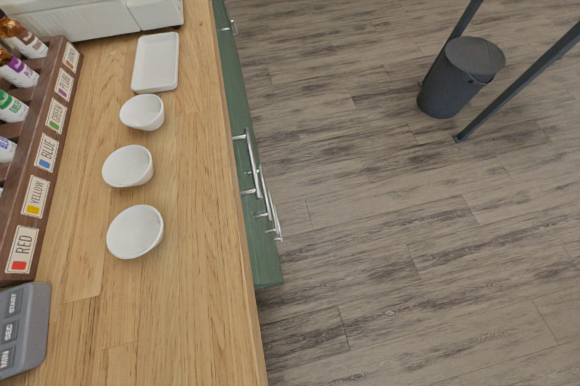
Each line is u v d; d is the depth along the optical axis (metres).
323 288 1.047
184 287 0.229
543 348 0.938
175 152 0.296
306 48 1.730
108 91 0.343
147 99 0.309
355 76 1.598
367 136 1.388
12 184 0.240
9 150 0.256
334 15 1.891
